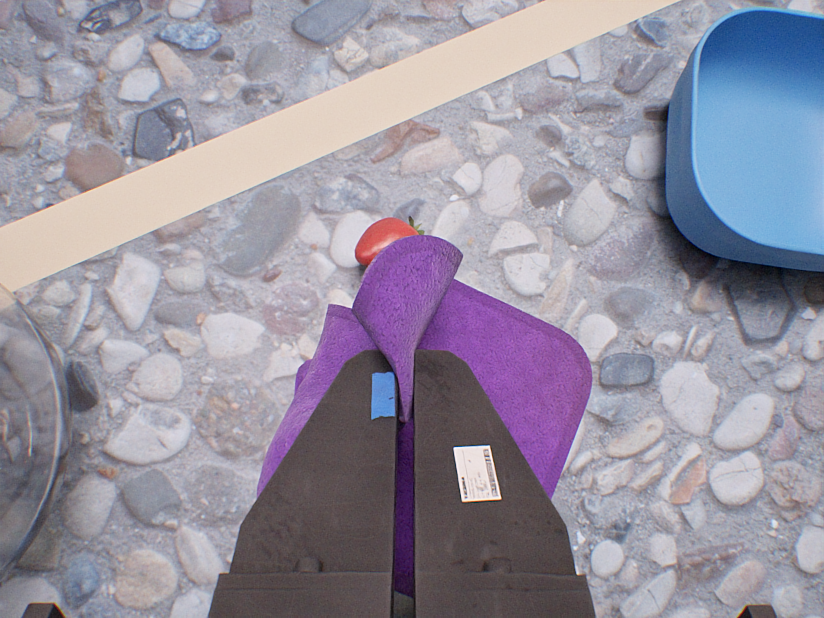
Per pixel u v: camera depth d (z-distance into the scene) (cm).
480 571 13.2
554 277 26.2
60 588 22.2
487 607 11.9
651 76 28.6
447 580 12.3
